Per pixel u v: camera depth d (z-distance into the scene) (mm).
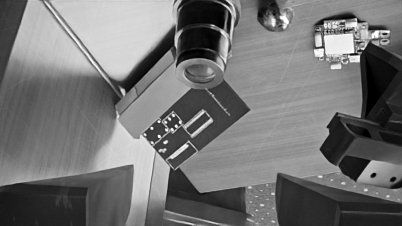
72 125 515
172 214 1381
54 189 215
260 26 512
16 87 462
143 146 610
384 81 381
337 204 219
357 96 563
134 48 541
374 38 505
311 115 587
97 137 544
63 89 512
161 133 561
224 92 509
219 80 463
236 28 516
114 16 516
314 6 492
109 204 247
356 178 336
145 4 505
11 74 459
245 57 539
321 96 567
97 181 233
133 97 557
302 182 264
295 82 556
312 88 560
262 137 616
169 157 569
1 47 469
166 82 529
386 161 323
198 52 451
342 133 311
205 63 451
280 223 280
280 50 530
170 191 1423
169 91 532
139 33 528
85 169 521
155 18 515
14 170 445
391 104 329
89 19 521
